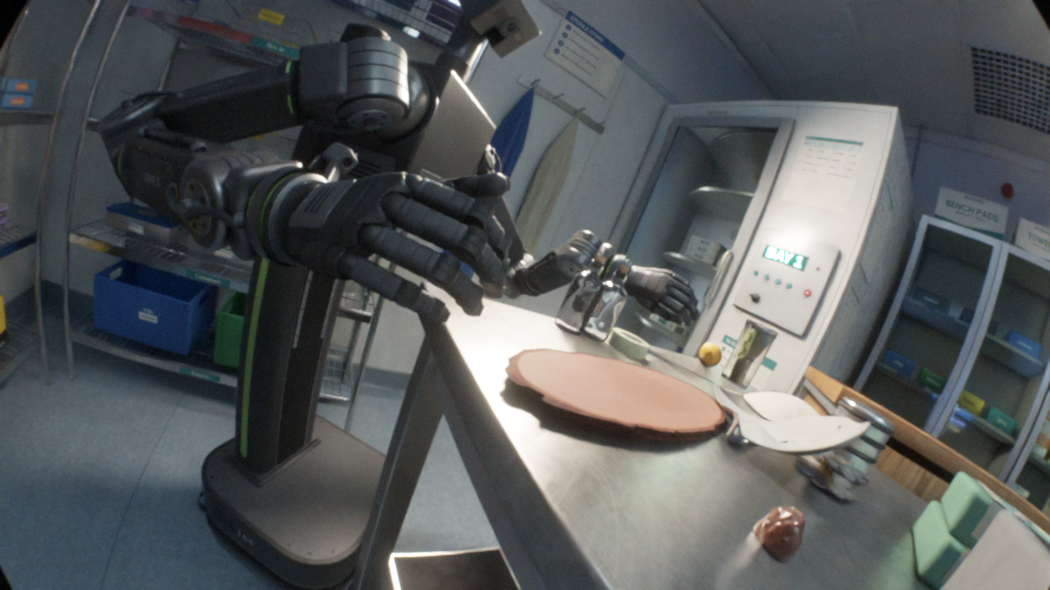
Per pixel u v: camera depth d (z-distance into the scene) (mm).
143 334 816
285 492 667
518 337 333
